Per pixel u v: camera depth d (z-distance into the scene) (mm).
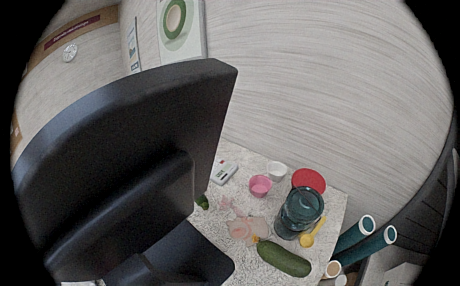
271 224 321
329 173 392
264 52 340
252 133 540
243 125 549
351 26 148
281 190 408
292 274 186
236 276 217
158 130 80
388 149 218
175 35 488
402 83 122
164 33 524
